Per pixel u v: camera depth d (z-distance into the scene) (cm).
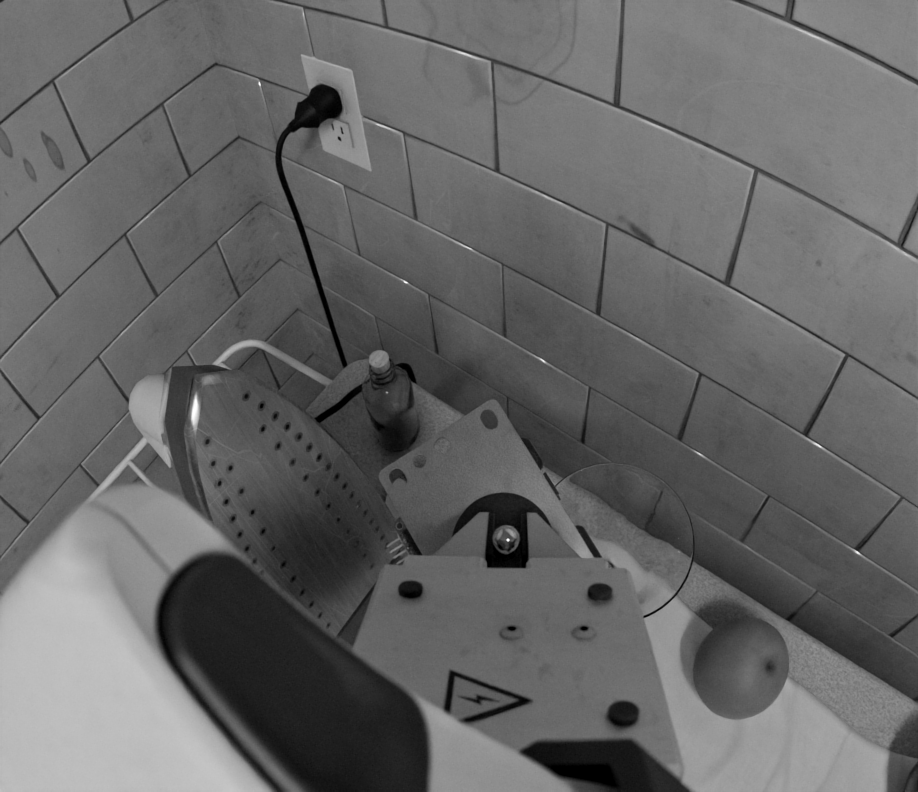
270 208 88.5
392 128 61.6
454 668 14.2
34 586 5.6
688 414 62.2
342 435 62.3
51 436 76.2
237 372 32.0
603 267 56.6
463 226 64.9
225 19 64.7
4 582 77.5
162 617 5.8
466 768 6.9
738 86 36.9
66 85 57.9
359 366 66.1
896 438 45.7
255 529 36.6
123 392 83.9
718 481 65.5
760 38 33.6
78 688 5.4
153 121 69.1
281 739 5.7
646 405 65.3
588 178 50.6
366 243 78.7
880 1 27.0
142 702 5.2
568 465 83.6
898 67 28.8
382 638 15.3
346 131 65.4
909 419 43.7
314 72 62.1
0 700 5.7
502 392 82.0
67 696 5.4
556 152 50.8
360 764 6.1
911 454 45.5
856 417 47.5
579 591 17.1
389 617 16.1
